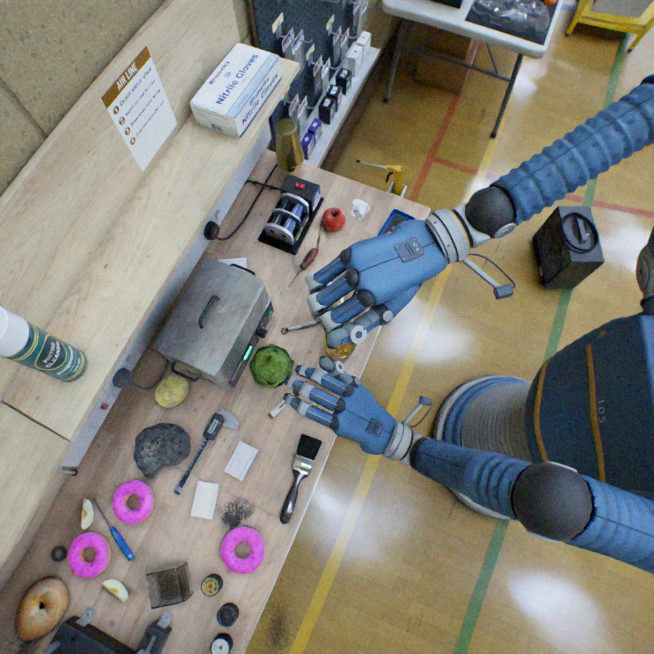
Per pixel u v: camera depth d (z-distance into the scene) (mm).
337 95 1723
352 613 1738
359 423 955
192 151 1006
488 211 672
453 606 1740
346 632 1713
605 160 623
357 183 1434
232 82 993
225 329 1043
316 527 1856
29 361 687
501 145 2544
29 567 1049
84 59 720
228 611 990
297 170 1379
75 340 851
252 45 1218
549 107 2649
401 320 2175
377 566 1800
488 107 2646
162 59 874
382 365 2096
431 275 692
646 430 832
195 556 1060
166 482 1121
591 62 2793
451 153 2526
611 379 965
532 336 2138
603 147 614
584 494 583
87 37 707
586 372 1071
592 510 599
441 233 677
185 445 1115
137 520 1061
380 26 2343
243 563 1023
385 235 694
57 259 823
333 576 1788
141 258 911
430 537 1836
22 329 645
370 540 1836
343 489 1907
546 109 2643
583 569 1775
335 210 1333
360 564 1804
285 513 1079
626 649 1689
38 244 764
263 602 1023
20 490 753
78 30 686
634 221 2361
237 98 975
